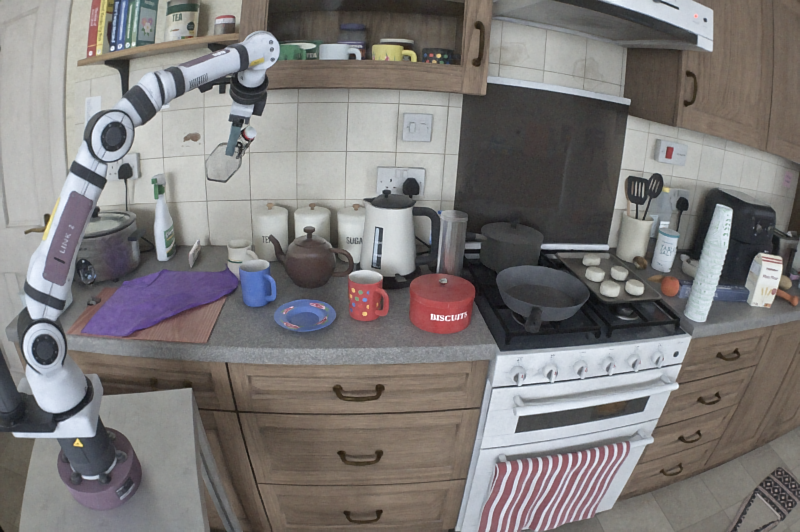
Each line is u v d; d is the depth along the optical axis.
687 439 1.366
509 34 1.283
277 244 1.198
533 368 1.032
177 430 0.717
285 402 0.999
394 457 1.121
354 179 1.401
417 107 1.341
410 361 0.977
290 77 0.962
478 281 1.268
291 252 1.146
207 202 1.348
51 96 1.063
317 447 1.071
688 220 1.656
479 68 1.019
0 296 1.312
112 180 1.220
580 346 1.048
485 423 1.079
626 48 1.341
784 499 1.324
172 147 1.256
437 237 1.217
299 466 1.096
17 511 0.967
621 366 1.085
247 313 1.039
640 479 1.408
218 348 0.899
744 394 1.336
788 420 1.578
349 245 1.334
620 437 1.206
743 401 1.355
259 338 0.948
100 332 0.863
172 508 0.550
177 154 1.268
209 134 1.265
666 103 1.177
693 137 1.511
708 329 1.112
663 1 0.855
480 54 0.968
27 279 0.415
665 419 1.267
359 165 1.386
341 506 1.183
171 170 1.284
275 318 0.998
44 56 1.003
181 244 1.386
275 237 1.302
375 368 0.995
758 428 1.500
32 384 0.422
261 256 1.320
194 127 1.246
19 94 1.034
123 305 0.989
